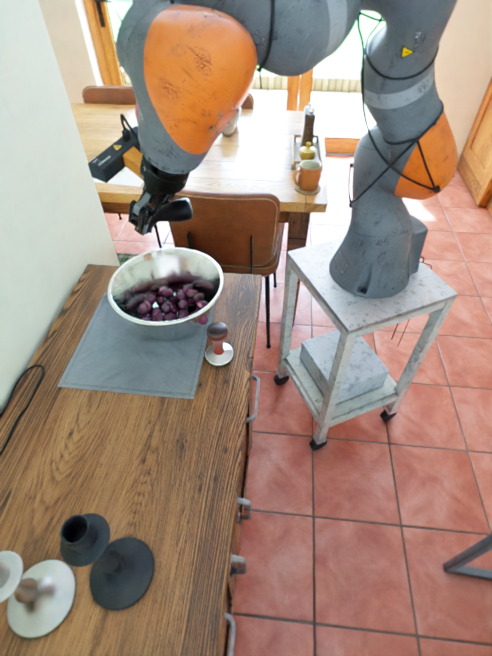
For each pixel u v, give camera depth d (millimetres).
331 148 3390
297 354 1671
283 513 1454
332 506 1469
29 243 823
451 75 2814
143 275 904
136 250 2511
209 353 819
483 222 2722
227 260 1618
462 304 2183
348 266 1137
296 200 1476
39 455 686
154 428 720
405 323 2088
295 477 1541
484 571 1305
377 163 921
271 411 1736
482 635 1215
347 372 1486
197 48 406
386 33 653
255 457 1595
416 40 630
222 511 624
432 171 859
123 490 646
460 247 2532
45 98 841
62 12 2765
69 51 2937
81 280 993
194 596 549
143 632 523
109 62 3073
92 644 514
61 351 841
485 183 2761
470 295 2233
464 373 1872
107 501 634
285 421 1703
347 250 1130
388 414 1649
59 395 767
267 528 1418
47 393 770
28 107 789
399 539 1394
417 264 1201
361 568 1334
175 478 659
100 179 615
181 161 542
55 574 557
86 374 800
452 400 1774
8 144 741
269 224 1461
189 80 422
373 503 1476
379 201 1021
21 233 796
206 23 409
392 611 1255
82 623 529
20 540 596
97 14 2854
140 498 638
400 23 613
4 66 716
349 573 1325
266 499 1485
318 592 1289
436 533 1407
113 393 770
